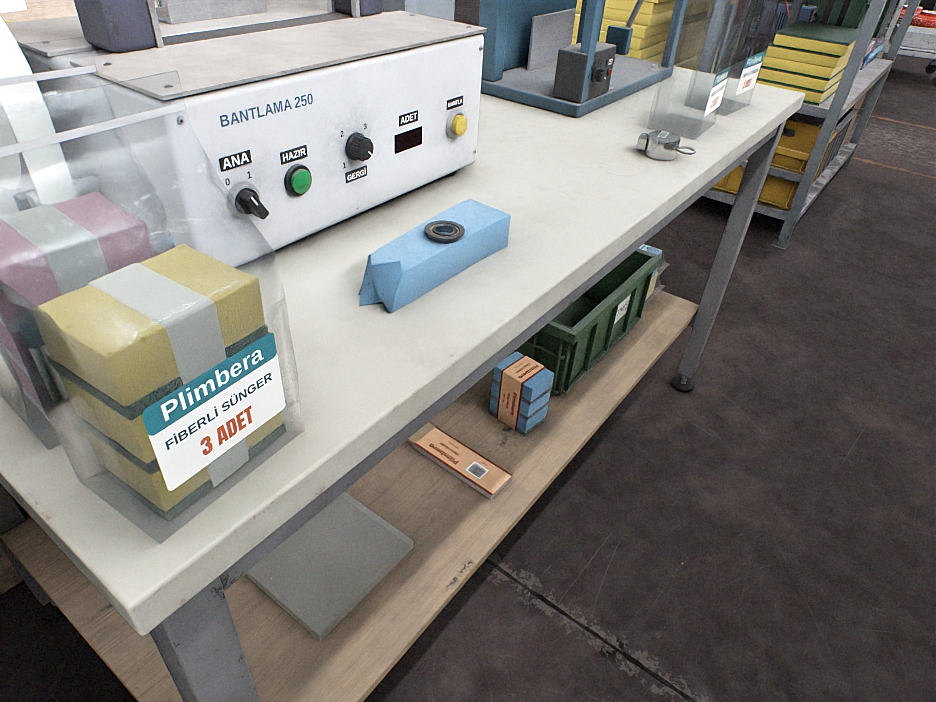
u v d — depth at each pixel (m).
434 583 0.913
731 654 1.099
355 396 0.455
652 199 0.772
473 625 1.116
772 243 2.395
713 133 0.996
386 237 0.654
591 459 1.452
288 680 0.793
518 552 1.241
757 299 2.066
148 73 0.488
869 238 2.488
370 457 0.488
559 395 1.252
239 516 0.367
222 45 0.574
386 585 0.906
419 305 0.555
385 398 0.455
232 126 0.501
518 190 0.772
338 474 0.426
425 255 0.554
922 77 4.867
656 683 1.052
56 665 1.022
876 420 1.616
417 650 1.074
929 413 1.650
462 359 0.505
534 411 1.146
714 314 1.518
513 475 1.086
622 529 1.299
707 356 1.798
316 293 0.562
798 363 1.795
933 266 2.325
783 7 4.065
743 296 2.077
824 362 1.806
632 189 0.794
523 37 1.154
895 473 1.470
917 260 2.357
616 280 1.479
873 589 1.219
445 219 0.615
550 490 1.372
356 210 0.656
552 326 1.160
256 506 0.373
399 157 0.677
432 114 0.692
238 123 0.504
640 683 1.051
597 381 1.303
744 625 1.144
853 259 2.335
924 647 1.129
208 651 0.414
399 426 0.467
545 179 0.805
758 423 1.583
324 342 0.505
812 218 2.612
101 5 0.505
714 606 1.171
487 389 1.263
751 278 2.177
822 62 2.084
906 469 1.482
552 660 1.073
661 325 1.483
